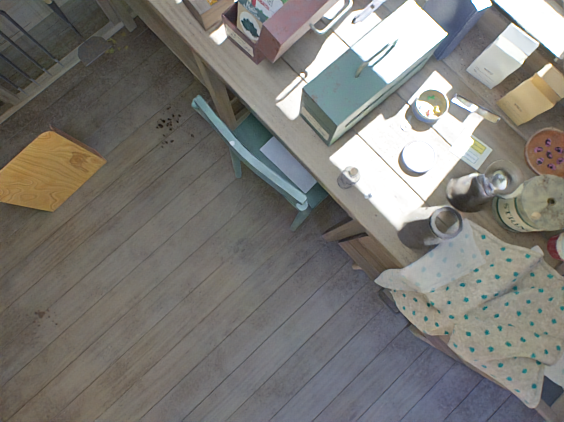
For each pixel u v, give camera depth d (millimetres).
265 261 1622
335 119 692
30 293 1598
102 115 1726
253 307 1590
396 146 823
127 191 1669
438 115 831
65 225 1644
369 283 1607
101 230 1641
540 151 812
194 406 1527
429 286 766
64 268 1615
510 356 712
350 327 1577
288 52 858
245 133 1239
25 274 1610
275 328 1576
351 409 1526
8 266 1616
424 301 825
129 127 1717
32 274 1610
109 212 1654
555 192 696
